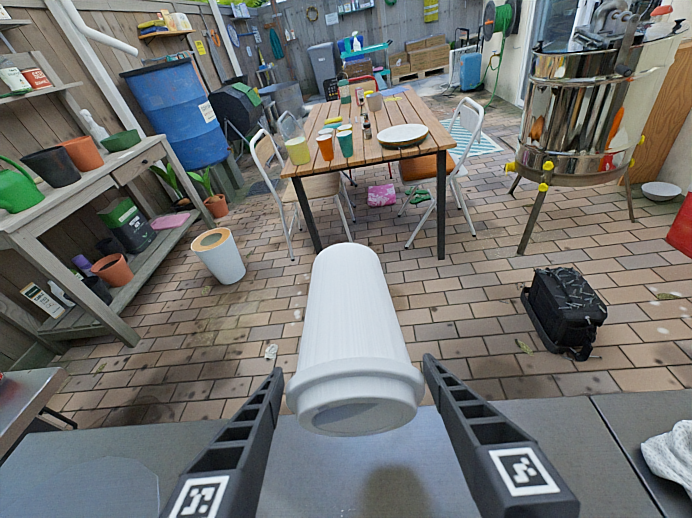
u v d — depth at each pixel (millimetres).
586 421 330
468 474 130
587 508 278
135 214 2158
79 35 2141
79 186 1543
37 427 782
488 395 1168
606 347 1227
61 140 2038
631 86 1209
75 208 1519
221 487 112
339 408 198
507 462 112
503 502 100
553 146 1451
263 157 1806
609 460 301
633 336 1241
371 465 336
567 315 1145
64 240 1966
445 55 6070
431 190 2514
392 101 2151
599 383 1128
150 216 2621
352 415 189
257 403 167
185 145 2725
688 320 1250
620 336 1251
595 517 273
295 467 349
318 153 1573
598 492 285
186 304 1961
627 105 1253
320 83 6719
